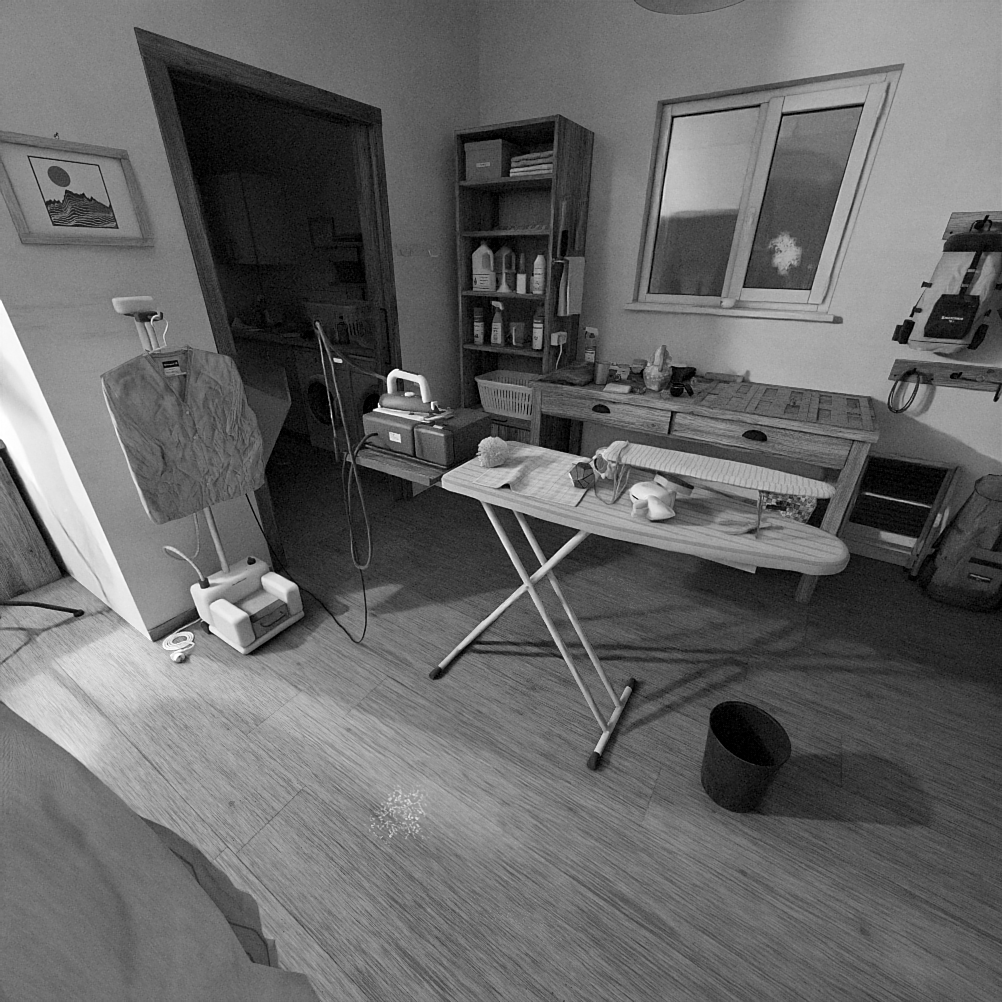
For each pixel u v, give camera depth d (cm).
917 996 106.7
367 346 329.9
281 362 388.9
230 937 16.1
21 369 155.6
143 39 151.2
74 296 154.1
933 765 155.7
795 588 239.3
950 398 221.4
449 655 193.4
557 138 229.9
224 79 172.3
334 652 198.0
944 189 197.5
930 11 182.1
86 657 194.4
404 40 231.6
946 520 239.8
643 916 119.3
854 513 252.0
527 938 115.2
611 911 120.1
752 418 207.1
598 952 113.0
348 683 183.7
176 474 171.3
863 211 213.2
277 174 394.5
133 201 159.2
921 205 202.8
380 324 269.5
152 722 167.6
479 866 128.8
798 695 180.4
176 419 166.7
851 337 232.5
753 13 208.1
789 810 142.6
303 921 117.8
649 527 115.2
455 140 257.5
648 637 207.4
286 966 110.3
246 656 195.6
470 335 311.2
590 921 118.3
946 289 192.6
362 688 181.6
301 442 421.5
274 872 127.1
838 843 134.6
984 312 190.0
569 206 255.7
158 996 12.9
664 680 186.3
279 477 354.1
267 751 158.2
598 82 248.7
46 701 175.1
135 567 190.2
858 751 160.0
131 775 150.5
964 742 163.3
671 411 228.2
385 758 156.3
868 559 263.2
